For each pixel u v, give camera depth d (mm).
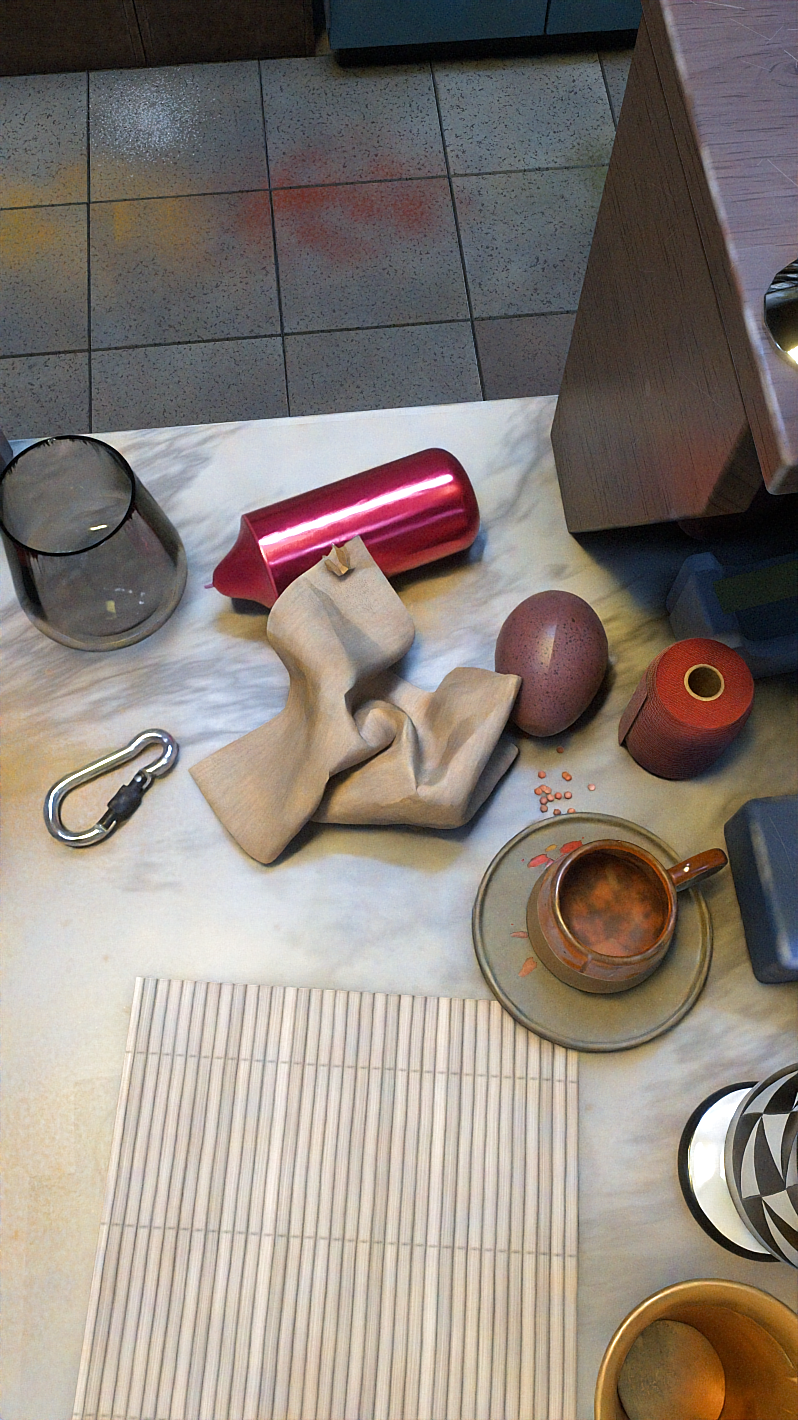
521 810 622
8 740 634
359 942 595
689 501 450
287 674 650
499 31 1974
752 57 414
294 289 1878
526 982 579
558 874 543
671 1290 449
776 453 357
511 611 666
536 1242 541
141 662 652
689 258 423
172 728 638
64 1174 554
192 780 627
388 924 599
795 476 359
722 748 588
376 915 601
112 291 1874
